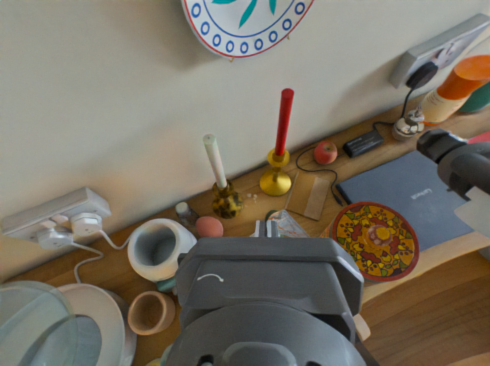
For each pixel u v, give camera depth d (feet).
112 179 1.717
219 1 1.048
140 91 1.272
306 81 1.749
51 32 0.955
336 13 1.405
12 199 1.508
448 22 1.940
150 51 1.136
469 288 4.256
